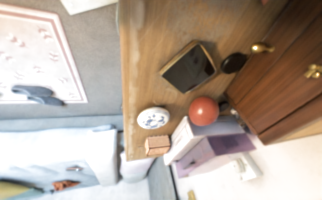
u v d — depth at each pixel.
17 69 0.959
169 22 0.139
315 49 0.129
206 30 0.155
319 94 0.130
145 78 0.190
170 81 0.189
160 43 0.155
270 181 0.399
